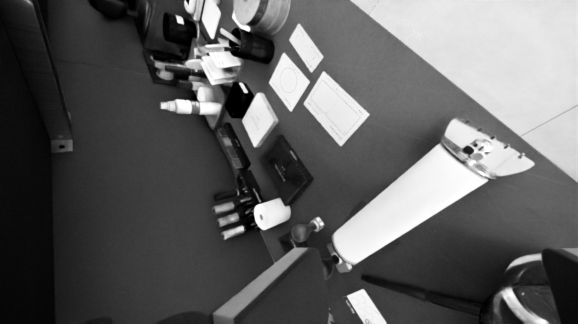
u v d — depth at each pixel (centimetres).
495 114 79.5
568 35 65.5
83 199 37.1
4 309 16.4
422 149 23.1
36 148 30.6
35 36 27.7
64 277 30.3
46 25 54.4
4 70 23.5
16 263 19.5
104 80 55.3
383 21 105.4
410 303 26.0
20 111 26.4
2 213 18.3
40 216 27.9
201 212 46.3
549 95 69.6
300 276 5.1
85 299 30.0
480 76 81.4
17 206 21.5
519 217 18.2
